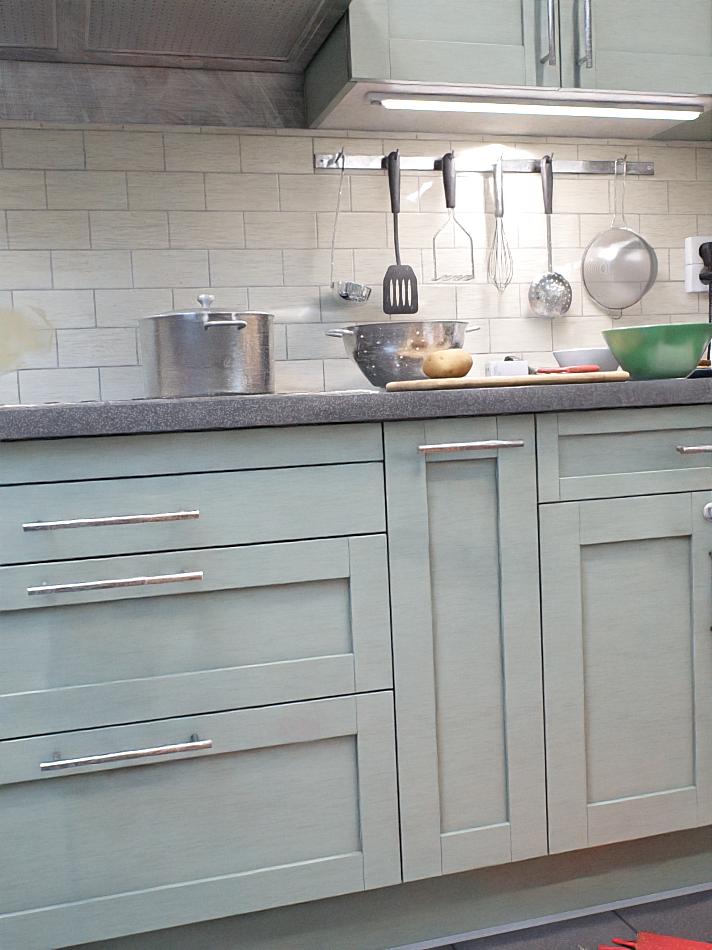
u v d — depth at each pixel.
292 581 1.456
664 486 1.620
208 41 1.814
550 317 2.148
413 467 1.496
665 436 1.623
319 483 1.457
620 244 2.226
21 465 1.340
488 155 2.124
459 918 1.641
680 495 1.630
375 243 2.068
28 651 1.366
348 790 1.511
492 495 1.544
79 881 1.407
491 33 1.777
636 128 2.127
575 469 1.582
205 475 1.410
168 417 1.370
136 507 1.386
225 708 1.441
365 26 1.705
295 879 1.488
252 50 1.871
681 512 1.632
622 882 1.724
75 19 1.673
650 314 2.259
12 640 1.359
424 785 1.536
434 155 2.091
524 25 1.785
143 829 1.427
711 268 2.246
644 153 2.228
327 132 2.024
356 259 2.059
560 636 1.585
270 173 1.997
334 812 1.507
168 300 1.958
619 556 1.614
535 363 2.188
